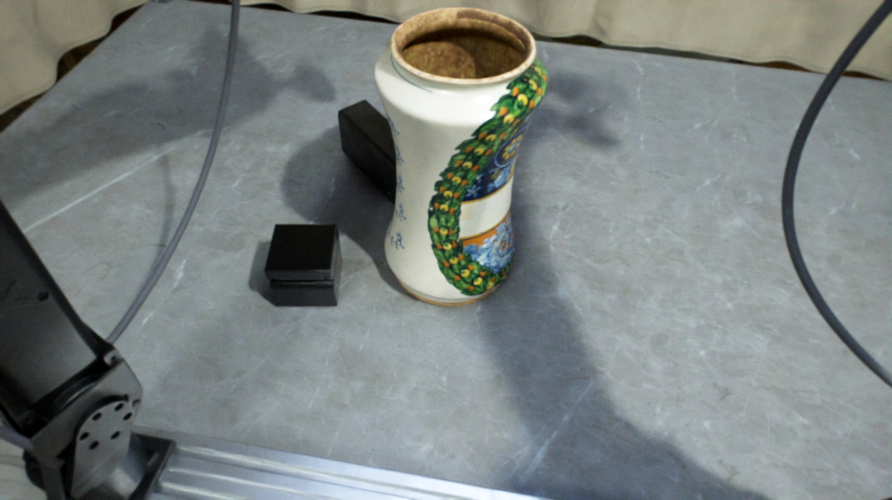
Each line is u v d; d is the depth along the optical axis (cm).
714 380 54.2
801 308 60.1
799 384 54.2
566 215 68.1
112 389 34.9
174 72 85.2
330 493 43.3
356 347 55.2
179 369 53.0
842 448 50.2
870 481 48.3
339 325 56.8
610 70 89.7
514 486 47.1
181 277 60.1
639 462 48.7
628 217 68.2
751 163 75.7
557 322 57.9
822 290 61.9
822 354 56.5
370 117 68.4
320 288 55.9
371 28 95.8
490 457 48.6
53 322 29.9
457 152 43.6
